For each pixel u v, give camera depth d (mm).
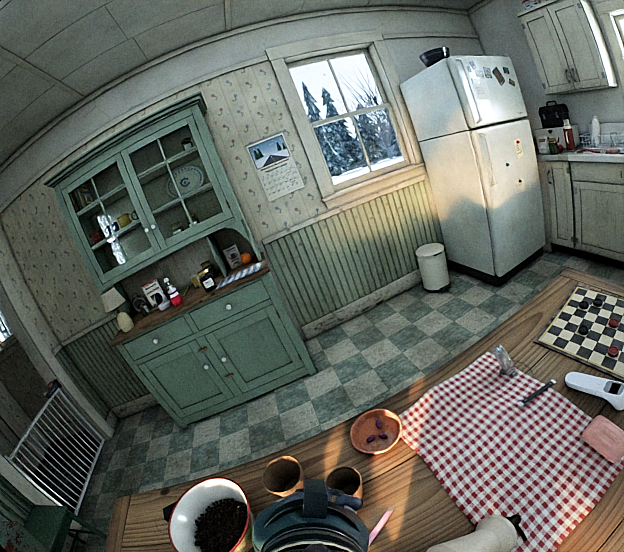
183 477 1291
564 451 298
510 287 1898
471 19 1934
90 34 788
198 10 1111
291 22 1604
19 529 113
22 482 681
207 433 1625
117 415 1988
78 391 1649
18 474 688
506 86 1481
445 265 2199
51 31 568
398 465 435
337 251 2208
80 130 1376
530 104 1976
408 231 2347
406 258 2412
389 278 2414
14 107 806
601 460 240
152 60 1392
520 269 2000
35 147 1257
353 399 1556
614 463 219
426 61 1580
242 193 1893
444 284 2232
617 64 938
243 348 1700
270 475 441
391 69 1907
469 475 356
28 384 1623
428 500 347
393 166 2243
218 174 1526
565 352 468
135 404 2020
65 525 581
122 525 384
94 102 1353
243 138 1787
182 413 1684
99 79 1225
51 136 1292
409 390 596
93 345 1794
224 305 1585
